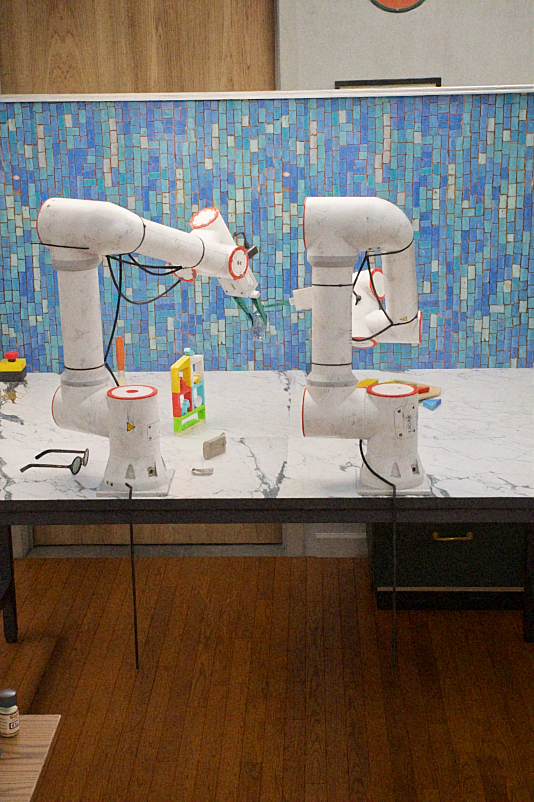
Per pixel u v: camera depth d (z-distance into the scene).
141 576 4.810
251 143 3.913
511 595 4.469
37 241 4.012
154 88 4.635
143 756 3.640
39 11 4.582
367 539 4.774
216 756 3.632
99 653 4.233
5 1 4.577
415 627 4.369
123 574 4.831
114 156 3.937
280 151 3.916
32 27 4.596
